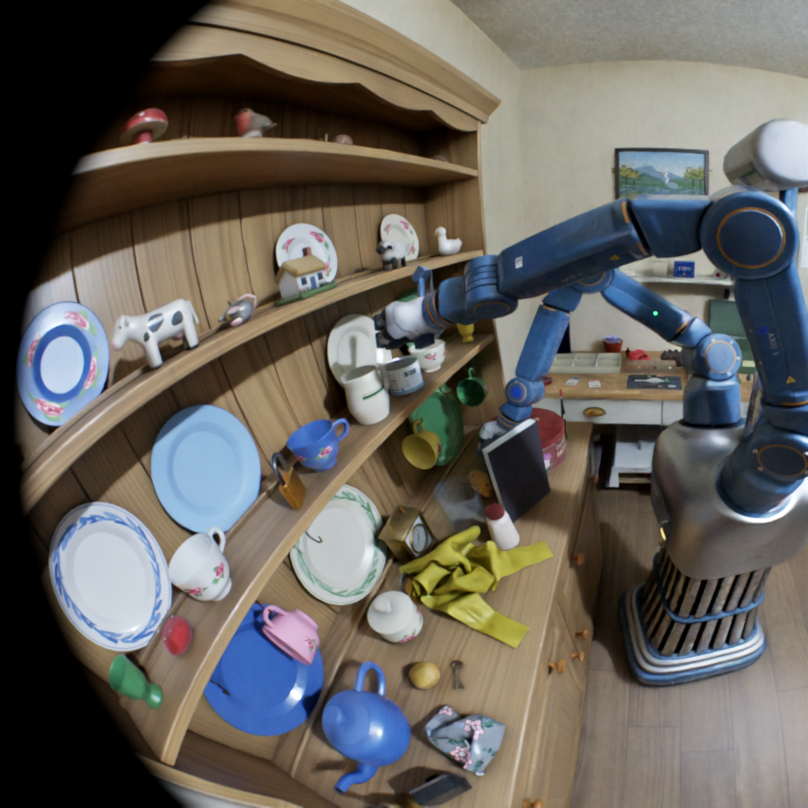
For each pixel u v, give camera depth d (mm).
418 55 310
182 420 230
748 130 1309
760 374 414
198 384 261
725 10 619
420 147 669
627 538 1800
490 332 982
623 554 1705
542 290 403
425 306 421
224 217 240
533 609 587
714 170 1454
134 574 110
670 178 1491
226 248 264
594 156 1448
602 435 2314
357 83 261
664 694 1055
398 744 273
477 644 509
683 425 821
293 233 383
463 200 771
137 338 118
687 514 651
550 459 935
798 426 447
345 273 552
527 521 792
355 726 249
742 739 851
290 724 243
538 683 501
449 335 990
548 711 537
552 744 540
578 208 1607
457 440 1031
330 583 481
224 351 218
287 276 324
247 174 214
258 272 341
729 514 607
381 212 613
